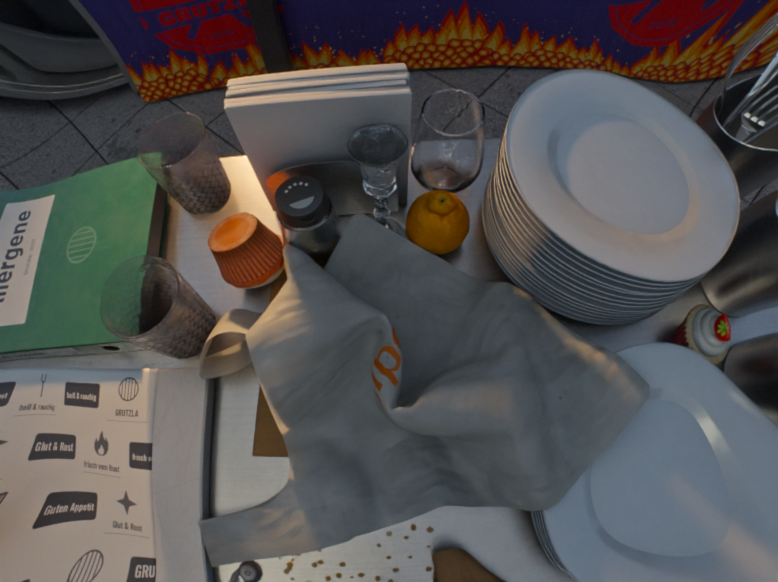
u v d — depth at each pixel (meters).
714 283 0.424
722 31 1.529
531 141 0.381
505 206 0.399
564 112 0.399
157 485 0.378
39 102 1.887
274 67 1.588
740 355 0.390
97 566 0.347
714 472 0.338
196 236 0.505
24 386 0.418
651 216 0.359
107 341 0.421
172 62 1.575
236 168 0.542
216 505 0.389
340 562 0.366
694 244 0.335
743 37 1.579
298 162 0.430
